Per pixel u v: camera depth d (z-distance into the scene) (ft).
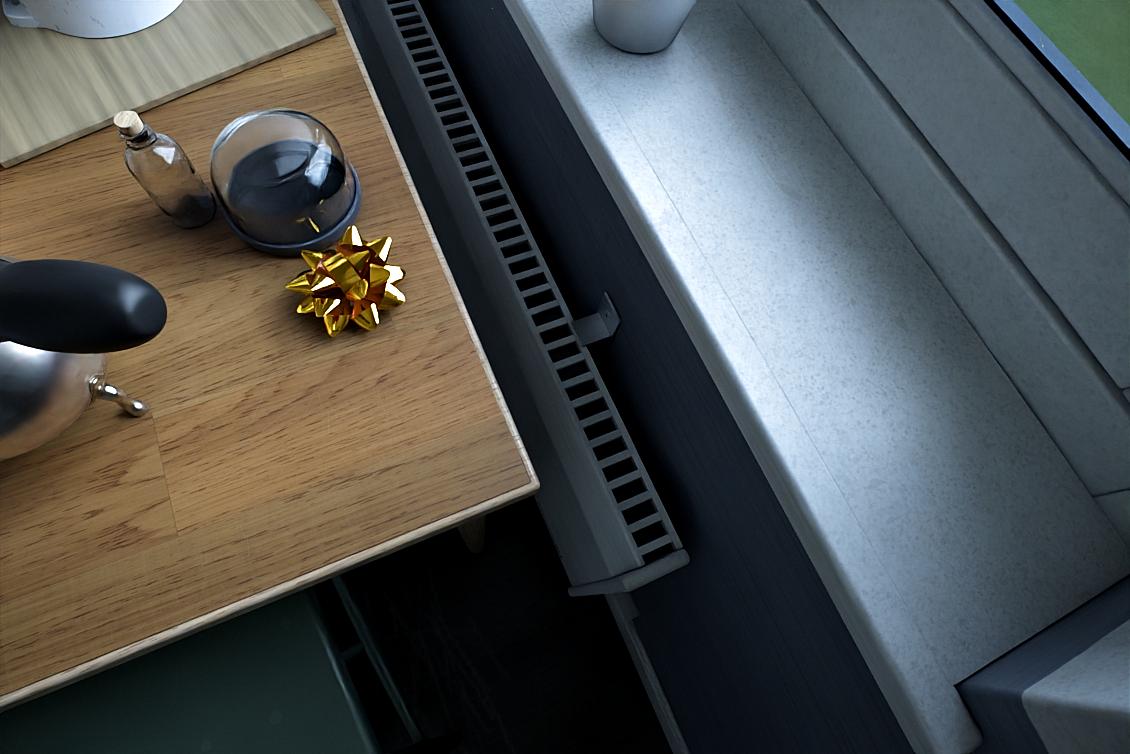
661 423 1.893
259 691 1.981
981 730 0.997
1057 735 0.851
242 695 1.972
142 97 1.664
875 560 1.080
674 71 1.493
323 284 1.423
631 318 1.826
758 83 1.508
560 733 3.324
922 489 1.142
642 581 1.731
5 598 1.199
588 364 1.976
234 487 1.328
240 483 1.333
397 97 2.631
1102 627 0.980
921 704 0.995
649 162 1.374
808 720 1.624
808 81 1.495
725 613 1.937
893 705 1.047
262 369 1.436
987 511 1.138
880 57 1.299
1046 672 0.924
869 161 1.409
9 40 1.694
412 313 1.531
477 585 3.575
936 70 1.194
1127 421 1.076
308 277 1.478
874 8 1.271
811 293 1.284
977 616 1.061
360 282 1.448
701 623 2.201
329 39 1.854
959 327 1.291
